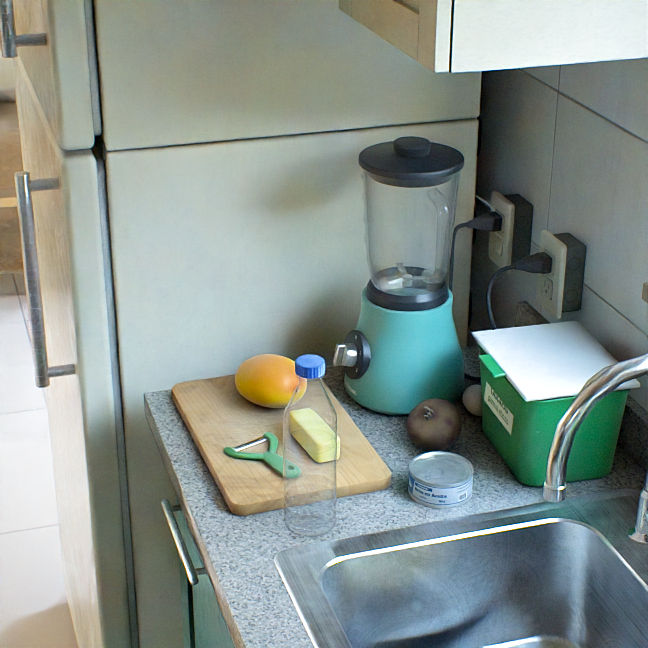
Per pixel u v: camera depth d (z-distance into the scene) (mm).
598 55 1586
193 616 2117
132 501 2130
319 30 1901
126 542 2172
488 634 1724
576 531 1690
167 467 1858
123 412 2065
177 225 1958
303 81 1925
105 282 1974
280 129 1945
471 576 1684
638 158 1749
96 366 2013
